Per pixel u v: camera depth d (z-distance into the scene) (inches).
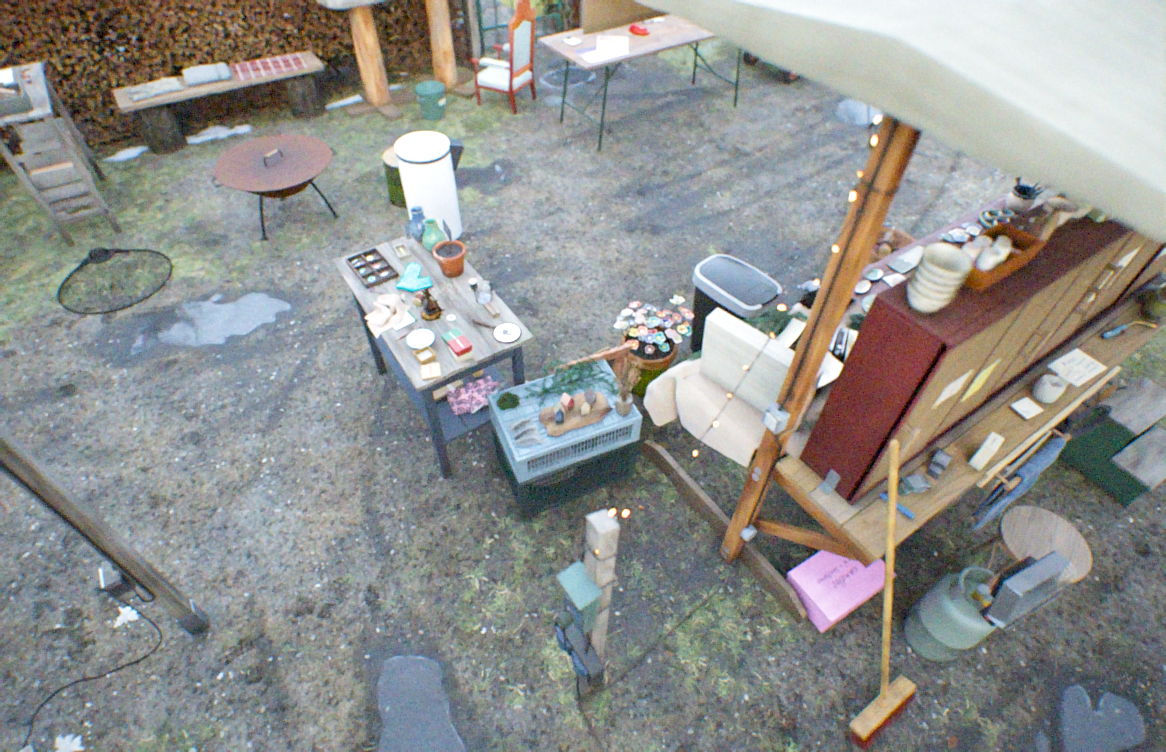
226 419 131.50
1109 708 95.90
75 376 139.13
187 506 117.31
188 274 164.12
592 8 74.61
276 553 111.15
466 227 180.62
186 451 125.80
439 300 113.17
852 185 199.85
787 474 86.18
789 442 89.50
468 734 92.18
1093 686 98.03
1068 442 125.15
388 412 133.42
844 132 224.78
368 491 120.09
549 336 150.13
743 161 209.29
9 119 148.23
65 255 168.88
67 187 165.34
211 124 221.19
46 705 94.01
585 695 95.33
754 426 91.37
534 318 154.42
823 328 68.88
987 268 65.40
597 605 69.69
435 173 158.26
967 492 121.98
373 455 125.80
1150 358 147.74
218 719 93.05
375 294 114.04
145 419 131.19
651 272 167.63
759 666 99.30
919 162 210.71
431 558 110.93
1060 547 94.47
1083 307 94.55
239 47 233.86
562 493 119.85
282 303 156.83
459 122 225.45
